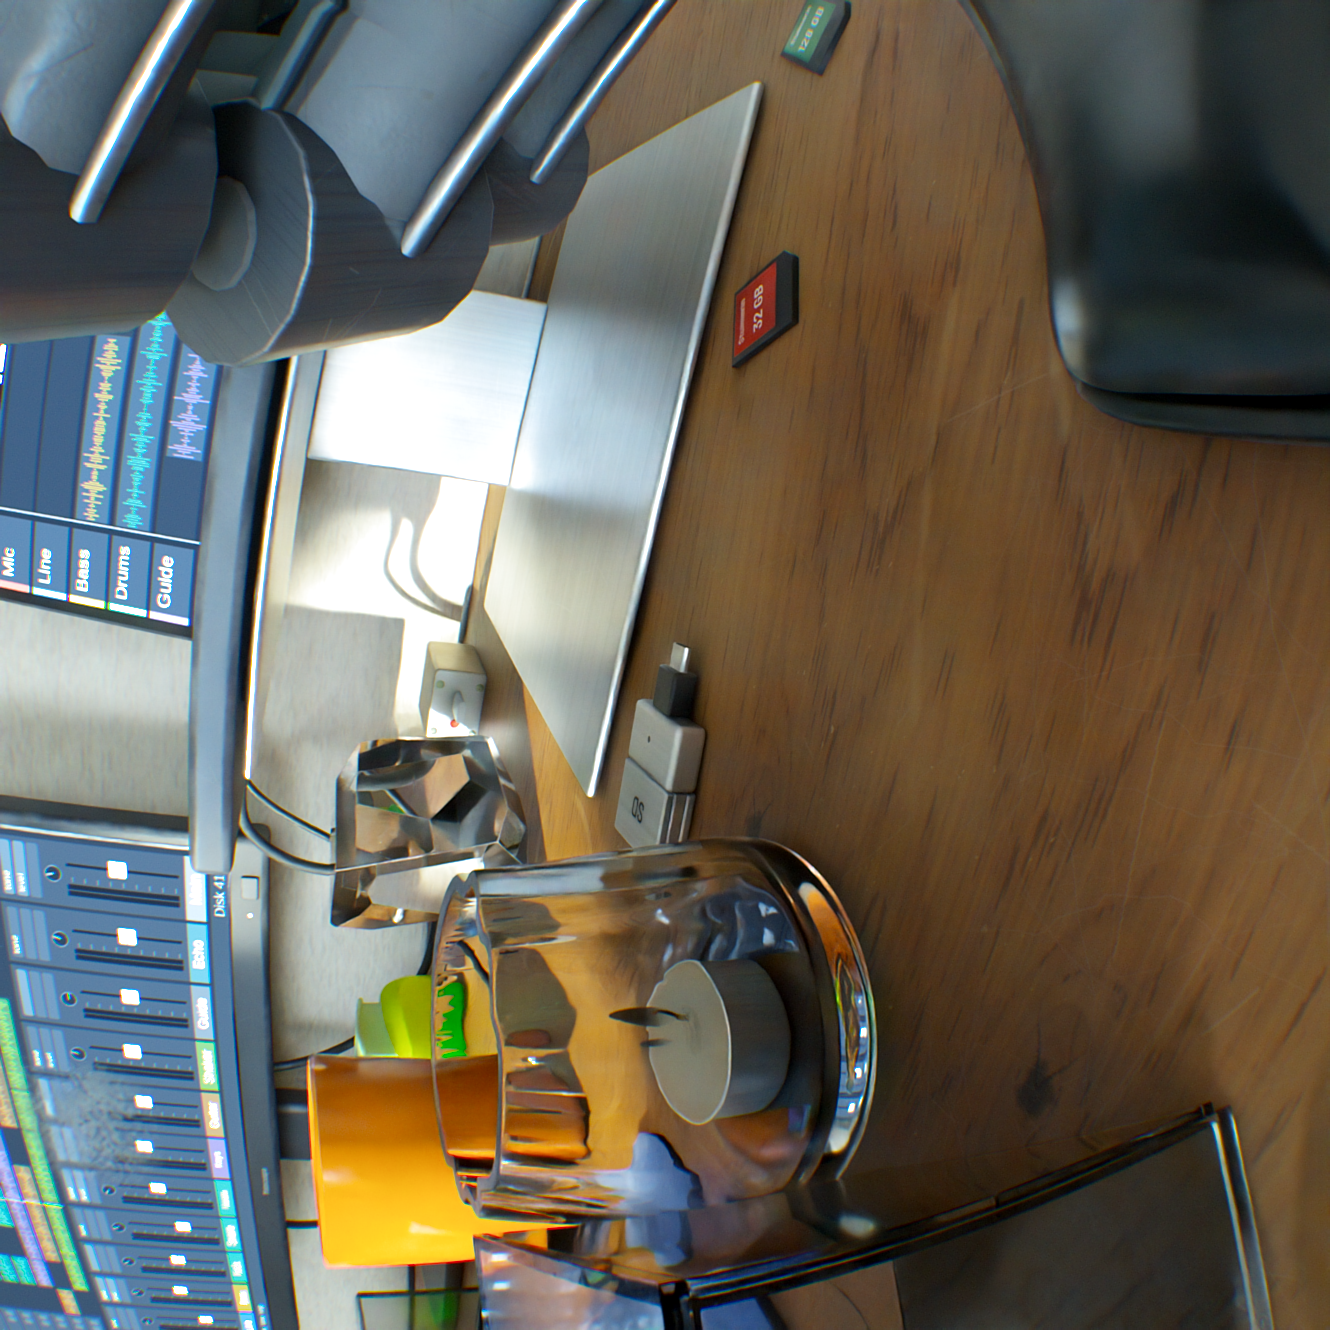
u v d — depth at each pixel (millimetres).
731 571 226
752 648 212
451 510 575
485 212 60
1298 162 65
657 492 265
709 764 226
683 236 266
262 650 245
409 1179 241
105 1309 454
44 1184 416
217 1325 494
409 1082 268
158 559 416
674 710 235
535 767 376
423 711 501
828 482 188
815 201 201
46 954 390
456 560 585
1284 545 89
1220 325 80
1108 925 108
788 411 206
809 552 192
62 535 403
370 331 59
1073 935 114
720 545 233
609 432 311
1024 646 131
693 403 259
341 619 565
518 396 441
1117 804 110
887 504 167
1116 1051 103
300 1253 686
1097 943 110
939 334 155
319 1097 248
